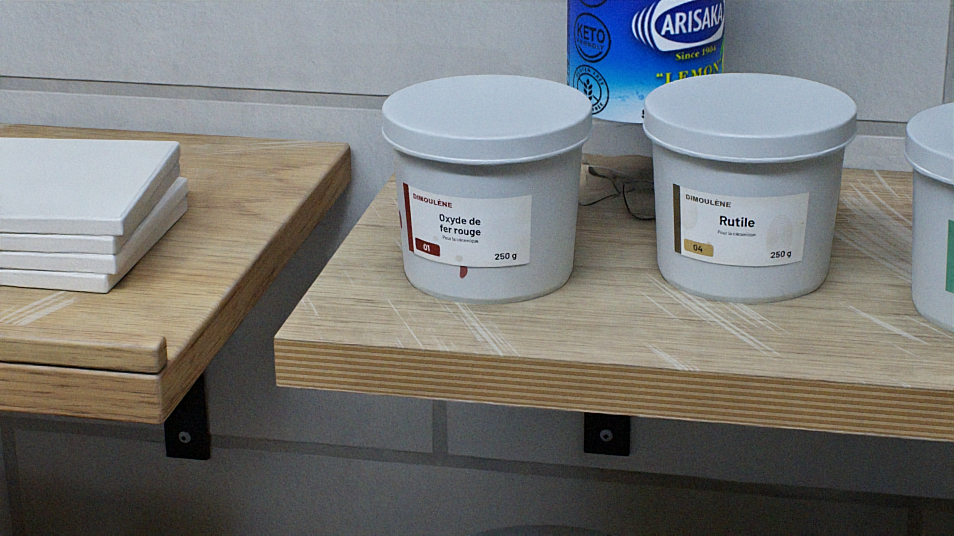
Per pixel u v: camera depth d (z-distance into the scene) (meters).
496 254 0.785
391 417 1.050
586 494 1.043
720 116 0.783
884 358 0.744
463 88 0.822
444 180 0.776
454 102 0.805
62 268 0.812
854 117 0.783
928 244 0.762
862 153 0.941
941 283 0.761
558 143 0.772
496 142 0.761
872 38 0.918
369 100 0.983
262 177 0.941
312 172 0.947
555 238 0.795
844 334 0.765
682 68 0.853
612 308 0.791
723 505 1.028
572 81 0.877
